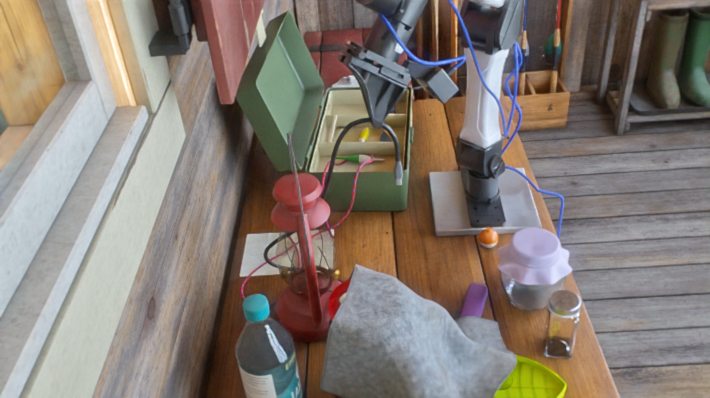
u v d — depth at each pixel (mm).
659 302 2185
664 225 2481
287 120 1542
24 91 866
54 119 731
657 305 2175
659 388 1925
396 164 1119
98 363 676
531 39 3133
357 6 3035
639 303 2187
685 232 2443
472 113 1286
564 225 2521
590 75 3242
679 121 3033
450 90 1048
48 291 604
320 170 1475
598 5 3041
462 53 3171
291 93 1610
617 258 2360
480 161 1322
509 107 2992
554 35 2928
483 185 1383
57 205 692
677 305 2169
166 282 988
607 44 3021
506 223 1366
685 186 2656
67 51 785
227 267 1369
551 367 1094
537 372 1077
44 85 861
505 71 3227
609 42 3014
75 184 739
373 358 941
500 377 1046
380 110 1055
